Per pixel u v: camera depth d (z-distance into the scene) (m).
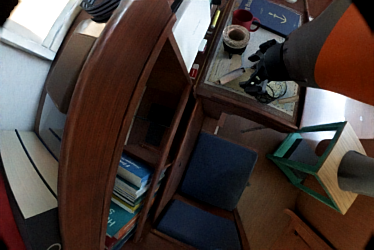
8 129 0.132
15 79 0.123
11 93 0.124
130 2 0.068
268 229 1.080
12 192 0.056
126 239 0.310
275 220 1.072
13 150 0.100
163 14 0.108
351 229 0.331
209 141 0.790
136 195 0.299
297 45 0.115
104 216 0.135
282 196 1.076
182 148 0.497
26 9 0.075
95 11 0.139
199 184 0.790
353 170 0.322
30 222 0.052
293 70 0.142
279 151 0.982
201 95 0.468
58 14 0.137
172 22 0.128
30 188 0.078
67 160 0.074
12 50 0.096
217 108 0.557
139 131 0.534
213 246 0.396
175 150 0.499
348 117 0.902
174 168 0.487
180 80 0.333
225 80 0.421
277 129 0.469
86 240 0.105
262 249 1.070
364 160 0.283
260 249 1.075
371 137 0.775
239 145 0.759
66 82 0.121
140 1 0.075
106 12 0.145
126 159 0.366
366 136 0.806
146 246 0.351
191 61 0.339
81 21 0.155
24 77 0.140
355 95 0.072
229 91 0.446
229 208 0.747
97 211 0.120
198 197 0.792
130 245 0.329
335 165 0.415
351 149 0.390
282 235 1.000
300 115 0.370
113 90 0.098
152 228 0.433
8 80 0.110
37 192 0.081
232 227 0.548
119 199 0.321
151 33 0.109
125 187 0.308
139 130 0.534
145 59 0.120
